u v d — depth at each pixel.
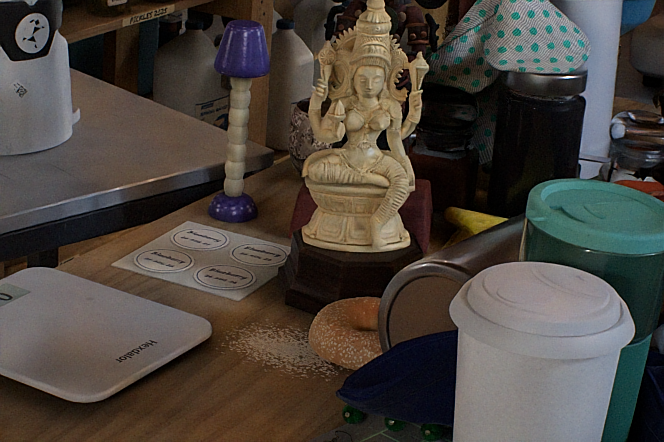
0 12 1.411
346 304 1.133
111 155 1.469
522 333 0.779
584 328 0.783
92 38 3.911
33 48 1.438
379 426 1.018
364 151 1.171
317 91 1.159
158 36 4.257
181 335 1.090
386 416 0.972
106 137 1.516
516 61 1.332
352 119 1.156
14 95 1.443
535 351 0.776
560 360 0.782
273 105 3.778
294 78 3.747
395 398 0.952
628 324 0.803
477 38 1.351
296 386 1.070
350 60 1.153
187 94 3.703
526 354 0.777
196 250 1.276
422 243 1.302
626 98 1.779
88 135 1.519
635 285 0.873
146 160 1.462
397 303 1.042
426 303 1.029
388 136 1.175
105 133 1.527
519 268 0.835
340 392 0.947
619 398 0.905
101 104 1.613
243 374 1.082
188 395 1.047
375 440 1.001
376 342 1.087
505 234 1.066
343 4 4.030
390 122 1.170
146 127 1.552
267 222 1.348
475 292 0.807
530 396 0.791
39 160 1.444
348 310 1.128
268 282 1.230
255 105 3.524
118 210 1.400
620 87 1.820
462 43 1.348
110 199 1.388
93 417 1.010
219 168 1.470
